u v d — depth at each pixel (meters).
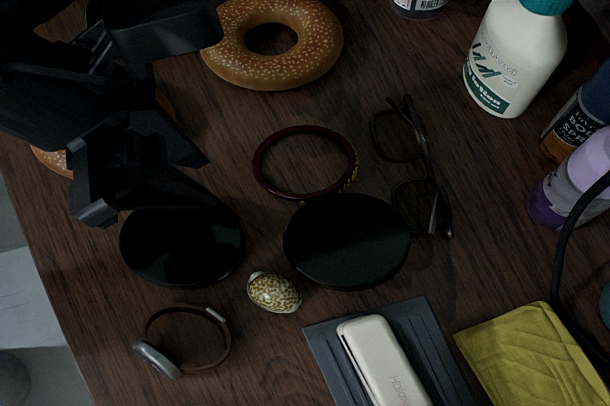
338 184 0.578
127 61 0.369
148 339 0.560
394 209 0.554
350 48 0.631
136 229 0.556
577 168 0.466
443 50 0.629
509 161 0.599
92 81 0.372
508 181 0.593
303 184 0.595
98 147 0.400
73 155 0.393
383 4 0.644
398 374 0.476
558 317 0.549
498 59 0.527
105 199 0.358
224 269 0.546
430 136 0.606
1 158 0.606
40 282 1.302
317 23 0.599
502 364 0.541
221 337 0.560
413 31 0.635
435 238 0.580
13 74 0.360
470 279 0.570
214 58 0.597
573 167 0.473
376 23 0.638
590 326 0.557
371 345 0.478
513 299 0.565
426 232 0.577
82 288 0.572
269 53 0.630
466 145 0.603
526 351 0.543
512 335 0.546
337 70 0.625
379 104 0.615
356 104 0.615
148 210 0.560
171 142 0.474
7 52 0.354
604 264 0.572
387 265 0.540
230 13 0.605
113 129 0.398
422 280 0.571
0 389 1.119
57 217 0.590
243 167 0.600
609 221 0.582
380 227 0.550
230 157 0.603
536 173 0.595
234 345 0.558
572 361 0.540
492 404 0.541
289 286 0.550
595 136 0.449
